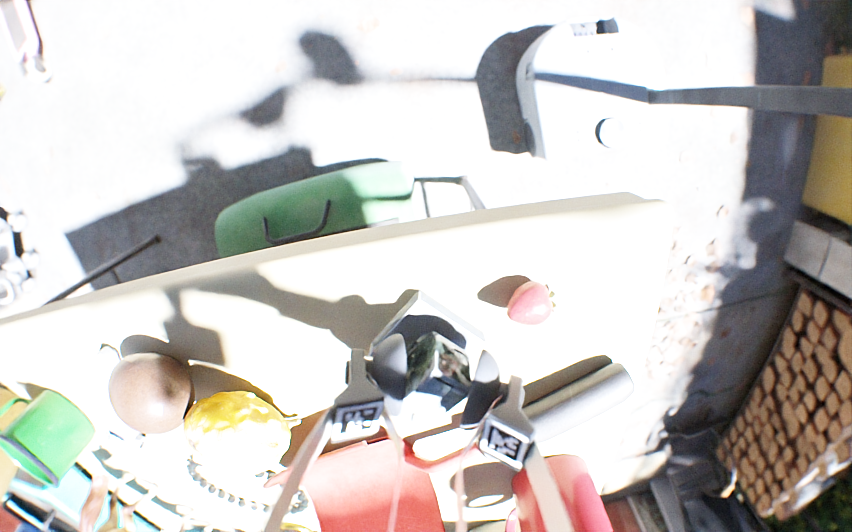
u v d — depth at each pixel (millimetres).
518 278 180
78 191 740
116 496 254
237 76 674
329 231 654
